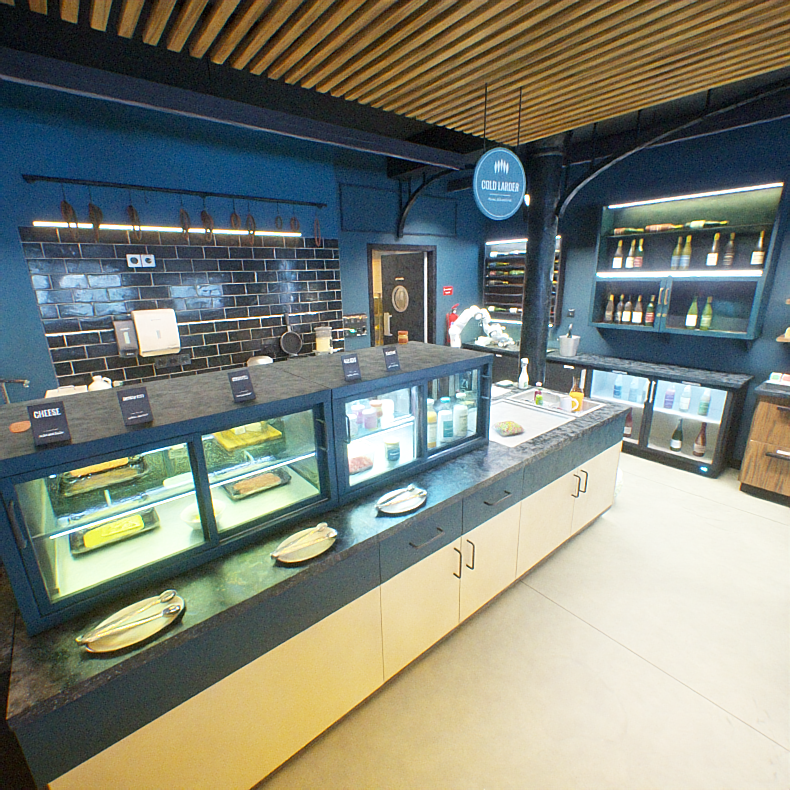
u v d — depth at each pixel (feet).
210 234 10.514
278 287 12.232
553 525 8.198
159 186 9.892
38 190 8.584
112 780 3.610
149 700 3.661
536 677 6.255
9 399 8.720
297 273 12.529
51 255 8.900
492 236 17.630
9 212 8.381
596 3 4.726
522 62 6.022
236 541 4.701
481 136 9.280
